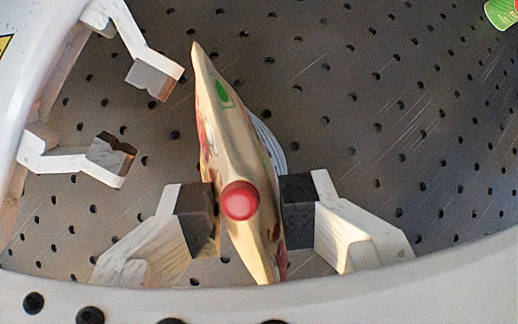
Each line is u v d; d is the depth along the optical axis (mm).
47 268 350
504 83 384
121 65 382
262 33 387
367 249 59
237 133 85
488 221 359
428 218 360
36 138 94
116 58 384
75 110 376
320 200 78
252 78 380
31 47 80
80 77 381
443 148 371
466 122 375
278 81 379
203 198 84
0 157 84
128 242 68
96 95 378
